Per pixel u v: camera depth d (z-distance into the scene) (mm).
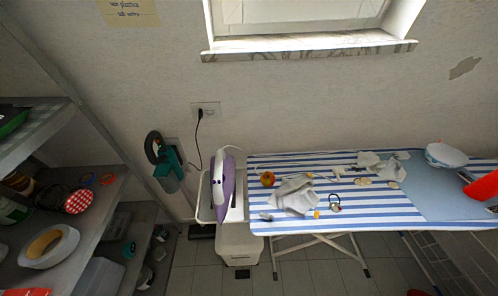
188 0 498
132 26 535
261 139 881
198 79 655
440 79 698
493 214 661
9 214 667
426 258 1327
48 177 834
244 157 972
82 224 685
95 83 653
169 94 693
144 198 1238
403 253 1345
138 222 1040
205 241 1423
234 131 838
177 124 797
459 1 536
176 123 793
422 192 716
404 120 832
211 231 1426
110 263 795
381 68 654
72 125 781
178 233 1408
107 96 690
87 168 862
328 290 1206
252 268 1294
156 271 1224
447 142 950
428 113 810
